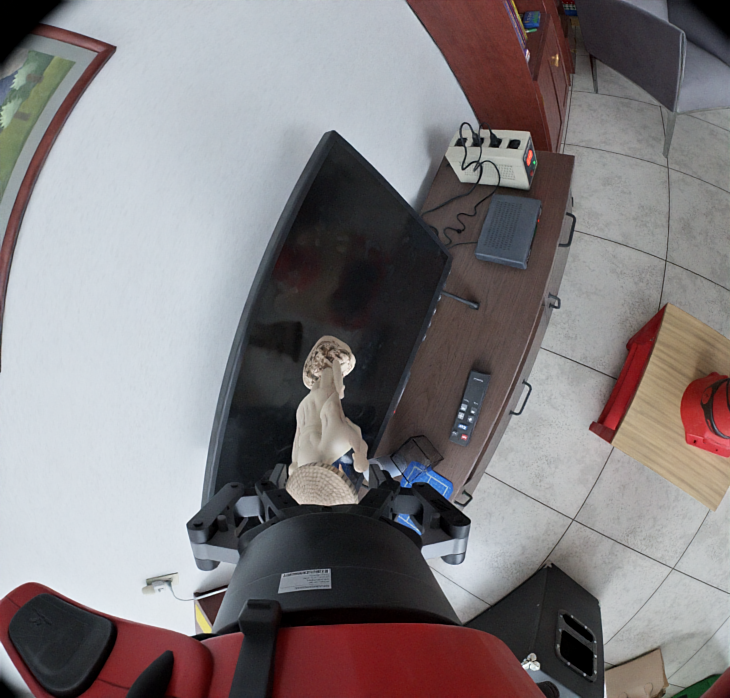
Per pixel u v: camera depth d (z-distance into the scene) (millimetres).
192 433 547
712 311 581
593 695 258
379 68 475
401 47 469
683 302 668
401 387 679
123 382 393
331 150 301
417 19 428
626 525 720
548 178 546
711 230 545
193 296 454
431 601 53
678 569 518
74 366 306
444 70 614
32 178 130
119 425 404
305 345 411
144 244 344
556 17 450
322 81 411
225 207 427
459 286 676
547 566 815
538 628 496
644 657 429
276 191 487
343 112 491
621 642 553
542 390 1010
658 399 445
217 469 361
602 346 880
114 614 412
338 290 418
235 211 446
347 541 70
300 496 184
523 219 554
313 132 473
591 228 909
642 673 361
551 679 330
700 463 352
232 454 374
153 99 222
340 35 355
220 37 218
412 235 495
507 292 604
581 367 926
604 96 766
